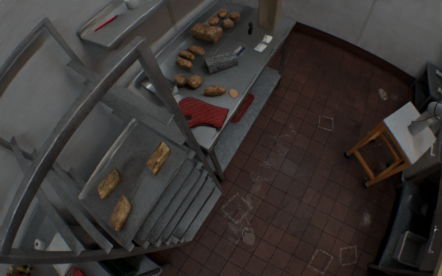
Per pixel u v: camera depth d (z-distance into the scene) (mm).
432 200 1353
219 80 1210
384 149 1821
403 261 1196
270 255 1563
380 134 1680
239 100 1139
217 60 1180
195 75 1175
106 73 302
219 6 1528
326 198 1705
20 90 592
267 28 1386
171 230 1083
